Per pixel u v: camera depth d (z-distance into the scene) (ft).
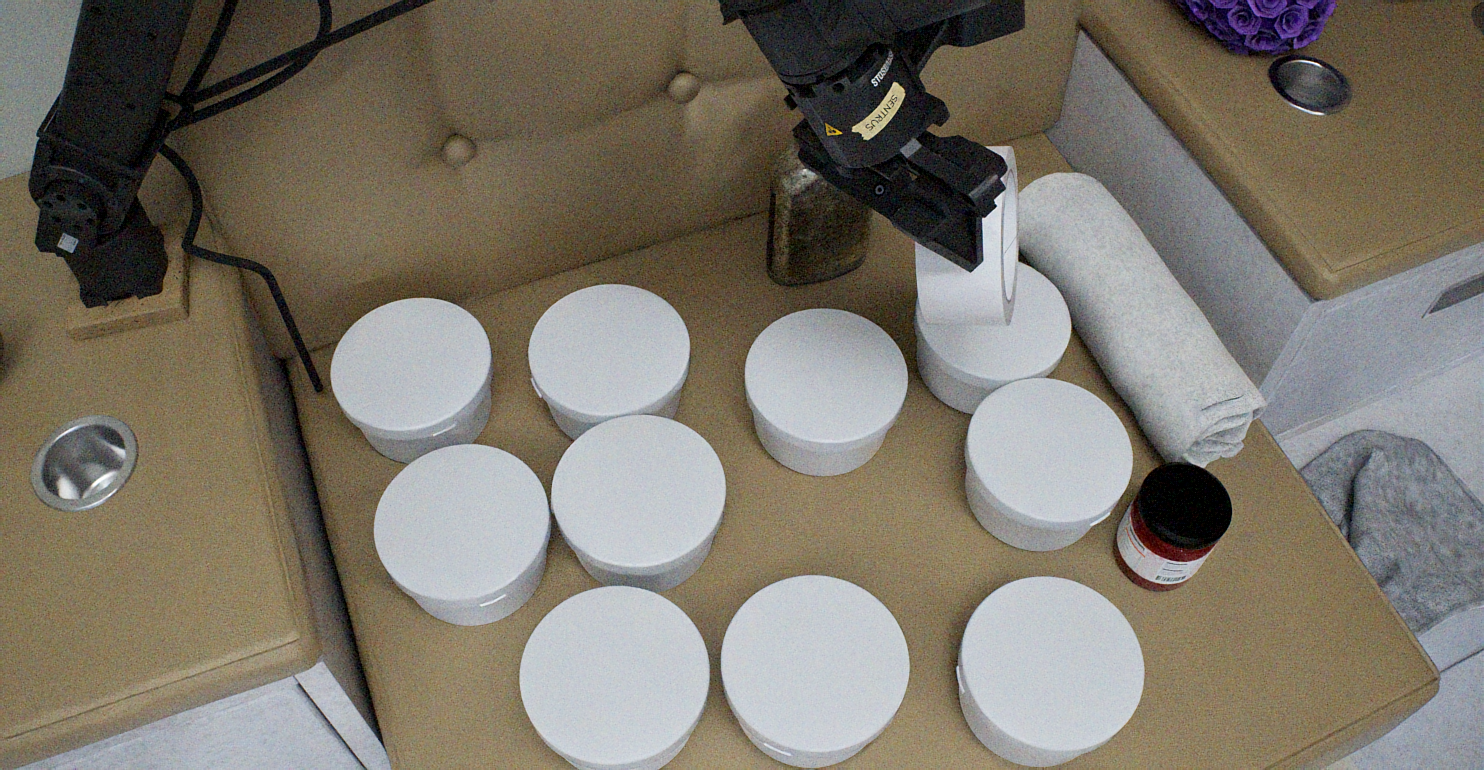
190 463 2.471
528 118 2.958
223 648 2.246
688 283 3.413
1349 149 3.040
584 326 3.041
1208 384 2.925
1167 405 2.955
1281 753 2.677
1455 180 2.986
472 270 3.249
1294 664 2.784
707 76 3.125
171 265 2.699
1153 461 3.100
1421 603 3.329
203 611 2.287
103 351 2.628
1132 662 2.551
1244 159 3.016
